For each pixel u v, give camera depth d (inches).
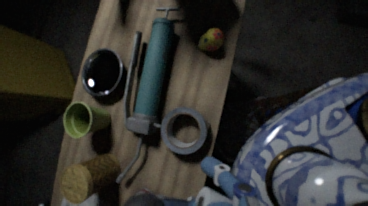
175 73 14.40
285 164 9.54
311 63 43.08
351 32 40.93
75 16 67.13
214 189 46.27
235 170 12.18
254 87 46.35
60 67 59.06
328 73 41.74
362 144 9.35
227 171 4.91
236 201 3.81
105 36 16.79
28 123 68.24
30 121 67.99
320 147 9.97
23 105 46.11
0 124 68.41
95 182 11.41
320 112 10.28
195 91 13.79
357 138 9.47
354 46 40.48
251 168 11.07
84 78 15.44
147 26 15.61
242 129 36.54
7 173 69.68
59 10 70.49
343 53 41.12
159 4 15.54
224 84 13.25
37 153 65.07
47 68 52.65
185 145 12.57
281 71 44.92
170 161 13.73
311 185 6.81
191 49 14.25
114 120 15.48
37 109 52.24
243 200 3.47
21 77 41.70
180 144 12.74
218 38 11.72
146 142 14.44
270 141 10.94
